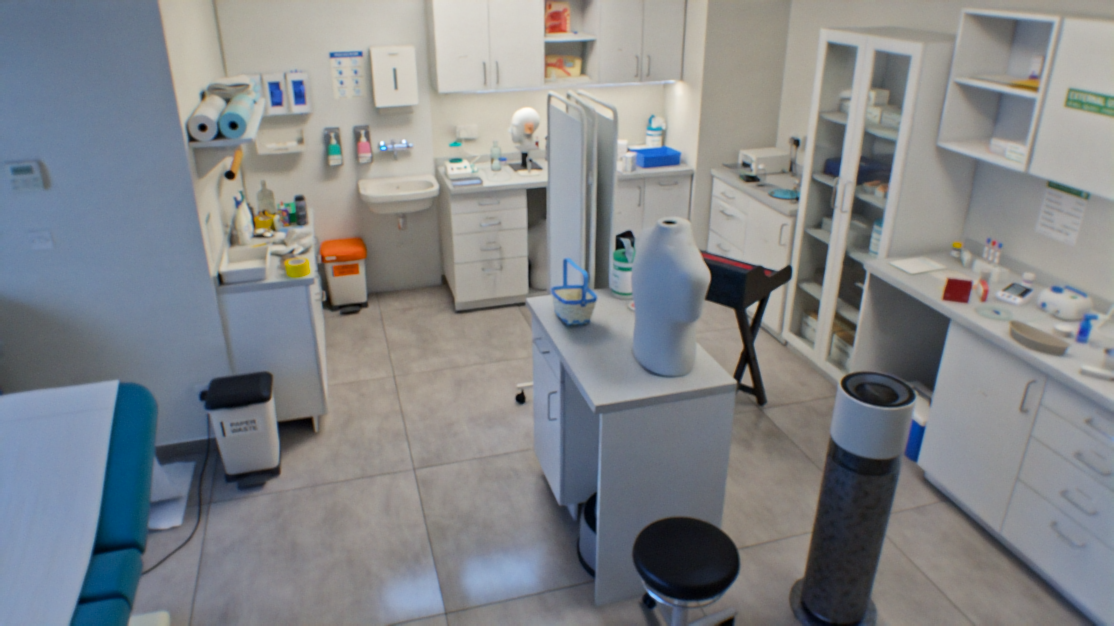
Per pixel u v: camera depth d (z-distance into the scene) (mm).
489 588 2990
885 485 2503
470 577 3044
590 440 3184
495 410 4163
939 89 3449
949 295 3235
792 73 5070
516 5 4793
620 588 2897
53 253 3261
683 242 2534
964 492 3251
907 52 3430
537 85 5031
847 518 2587
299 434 3963
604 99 5527
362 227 5399
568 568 3085
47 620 2036
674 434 2667
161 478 3188
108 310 3421
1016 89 3063
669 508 2801
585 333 3000
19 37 2916
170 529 3300
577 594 2958
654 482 2730
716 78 5044
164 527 3297
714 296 3642
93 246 3296
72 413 2624
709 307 5347
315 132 5058
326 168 5170
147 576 3044
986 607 2861
